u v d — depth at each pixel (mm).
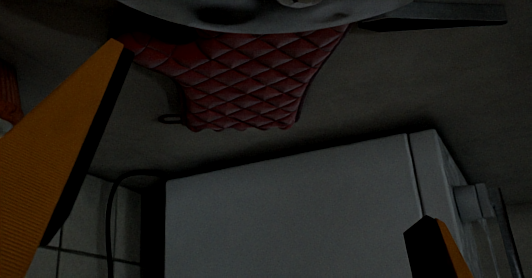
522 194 1033
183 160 779
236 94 535
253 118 589
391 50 536
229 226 742
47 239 65
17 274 52
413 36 515
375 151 697
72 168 67
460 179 805
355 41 517
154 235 905
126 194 864
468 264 640
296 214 710
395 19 480
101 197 811
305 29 316
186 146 731
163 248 918
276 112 579
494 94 640
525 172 913
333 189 702
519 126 732
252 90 530
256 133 705
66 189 65
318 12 298
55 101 71
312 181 716
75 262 741
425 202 655
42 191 60
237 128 613
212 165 805
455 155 823
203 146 735
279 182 734
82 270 749
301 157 734
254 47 459
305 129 703
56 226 64
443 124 713
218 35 439
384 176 682
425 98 639
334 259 673
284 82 519
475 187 689
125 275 822
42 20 459
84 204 777
